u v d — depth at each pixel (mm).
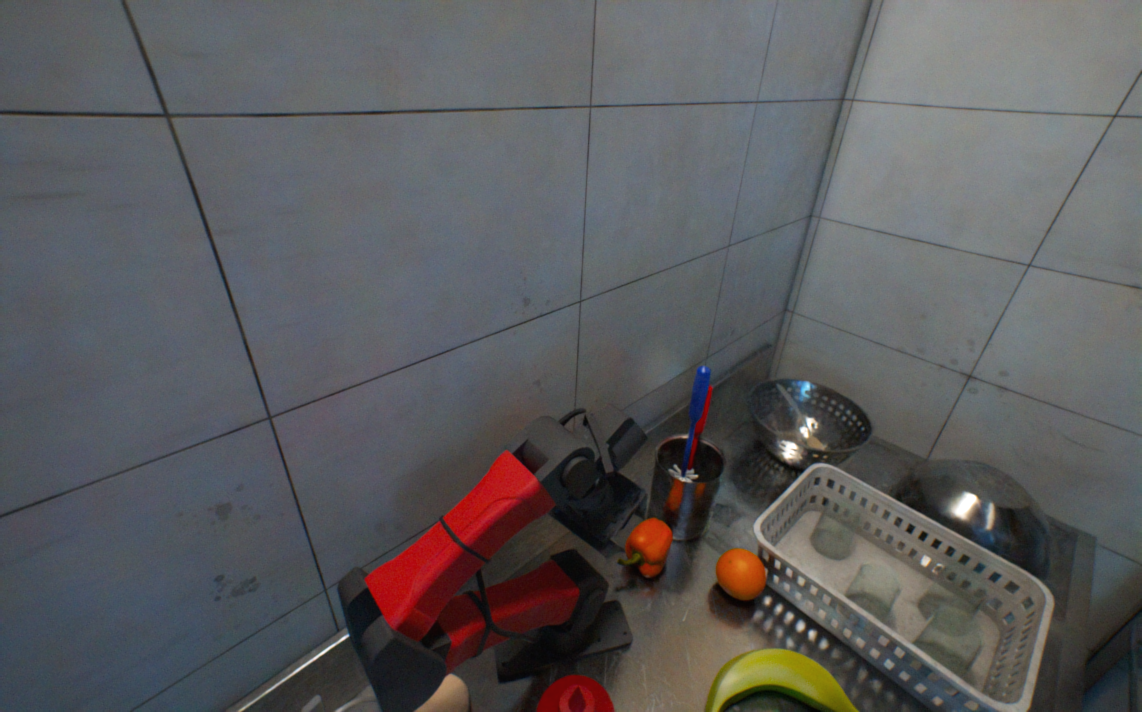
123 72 318
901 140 1038
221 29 341
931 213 1042
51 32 295
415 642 468
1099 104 845
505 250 584
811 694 671
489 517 491
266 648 559
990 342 1042
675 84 683
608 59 584
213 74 346
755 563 796
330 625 614
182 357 395
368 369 516
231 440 446
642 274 800
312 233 428
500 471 520
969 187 986
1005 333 1020
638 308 829
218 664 525
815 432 1189
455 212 518
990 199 971
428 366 569
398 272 498
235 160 371
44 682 422
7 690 407
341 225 442
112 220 339
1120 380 932
